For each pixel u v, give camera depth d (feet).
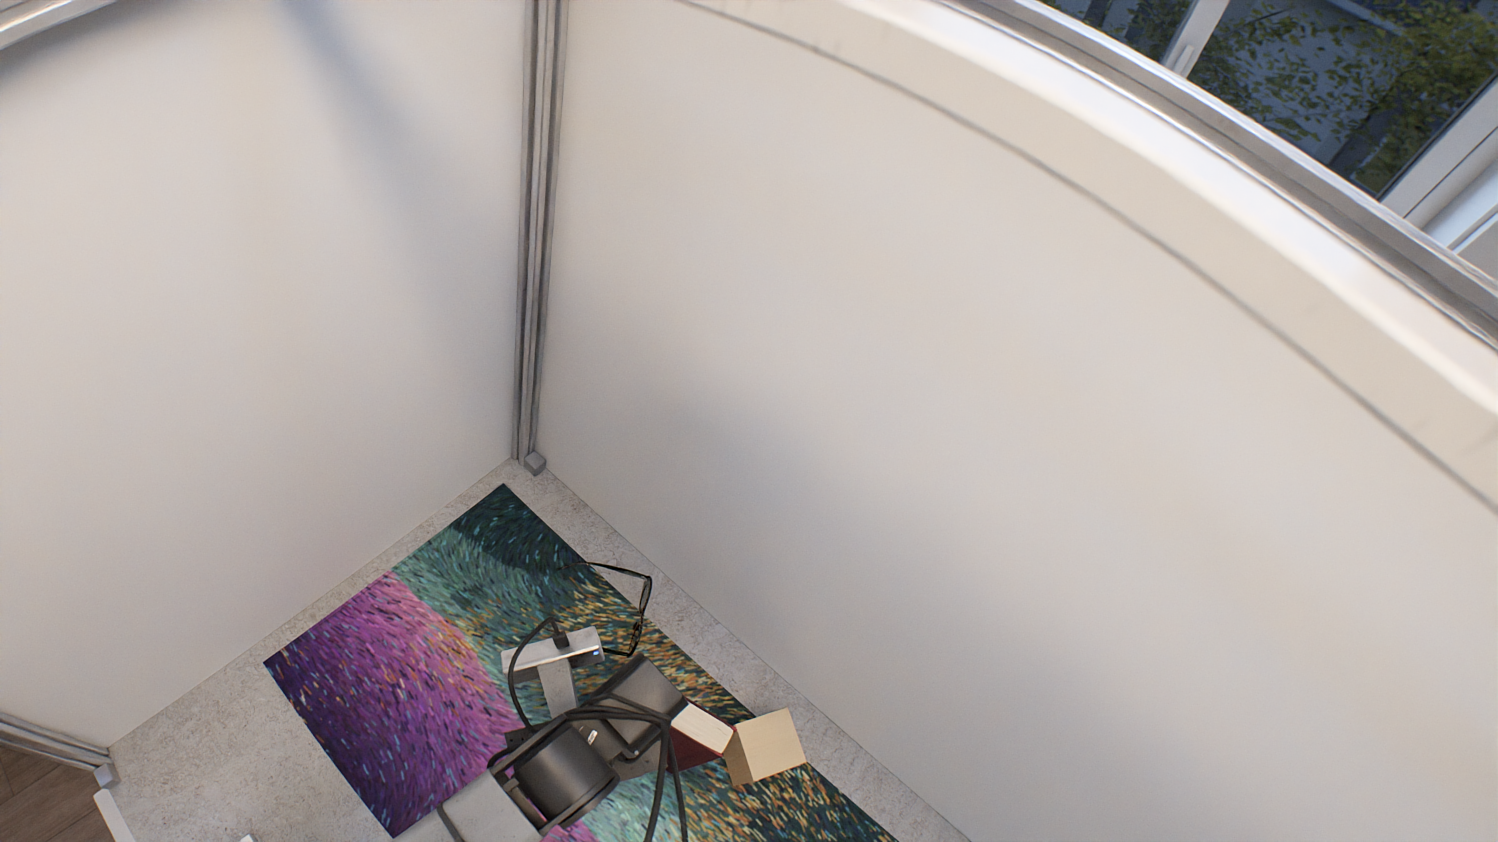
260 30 1.236
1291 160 0.508
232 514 2.188
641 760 1.633
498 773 1.235
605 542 3.266
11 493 1.434
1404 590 0.532
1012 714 1.632
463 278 2.328
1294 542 0.724
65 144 1.080
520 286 2.582
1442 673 0.477
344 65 1.446
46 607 1.741
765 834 2.264
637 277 2.151
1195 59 1.687
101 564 1.834
